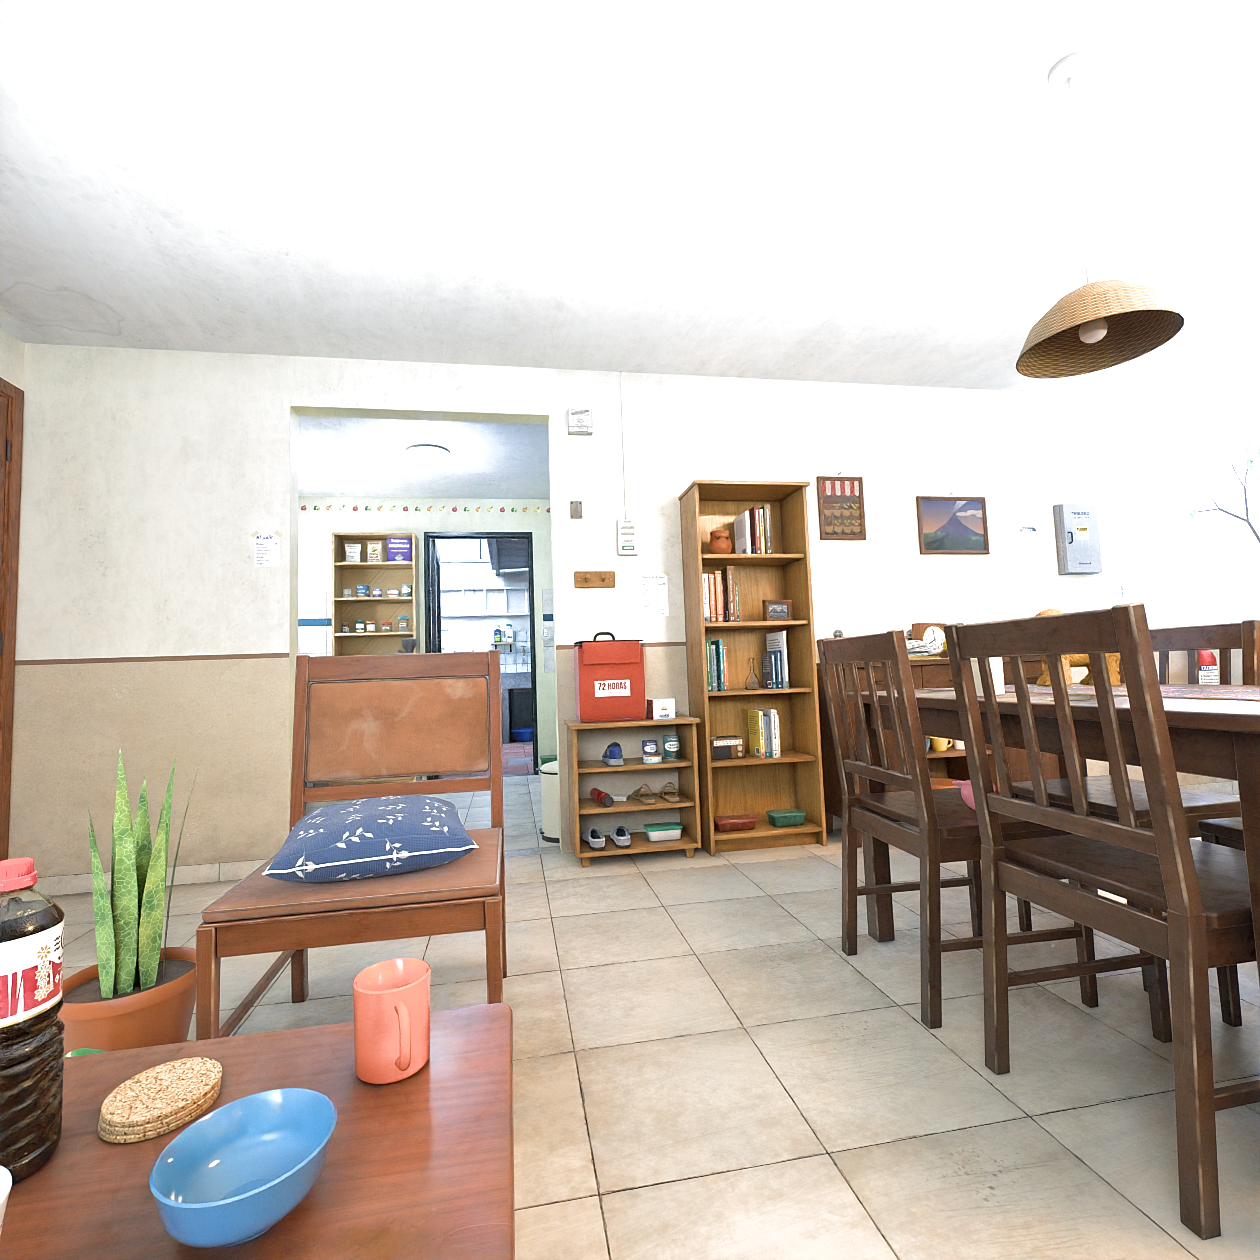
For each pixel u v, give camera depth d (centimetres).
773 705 324.1
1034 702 129.7
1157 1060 131.8
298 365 297.8
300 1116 56.8
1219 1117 115.1
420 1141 58.3
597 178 197.3
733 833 290.5
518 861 289.1
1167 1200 98.1
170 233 214.5
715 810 314.6
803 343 303.1
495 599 871.7
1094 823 109.0
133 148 180.3
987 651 127.2
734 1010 156.9
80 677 272.0
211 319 265.7
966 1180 103.2
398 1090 65.7
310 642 513.8
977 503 354.3
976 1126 115.3
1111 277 258.9
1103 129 185.7
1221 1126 112.9
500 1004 82.2
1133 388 368.2
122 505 280.1
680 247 231.0
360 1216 50.4
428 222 213.7
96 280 237.7
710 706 318.3
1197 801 166.5
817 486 338.3
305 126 175.1
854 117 178.6
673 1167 108.1
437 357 303.8
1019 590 355.8
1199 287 268.2
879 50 159.3
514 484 510.2
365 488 506.6
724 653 301.9
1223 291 271.9
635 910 225.0
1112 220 224.8
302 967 168.3
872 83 168.3
